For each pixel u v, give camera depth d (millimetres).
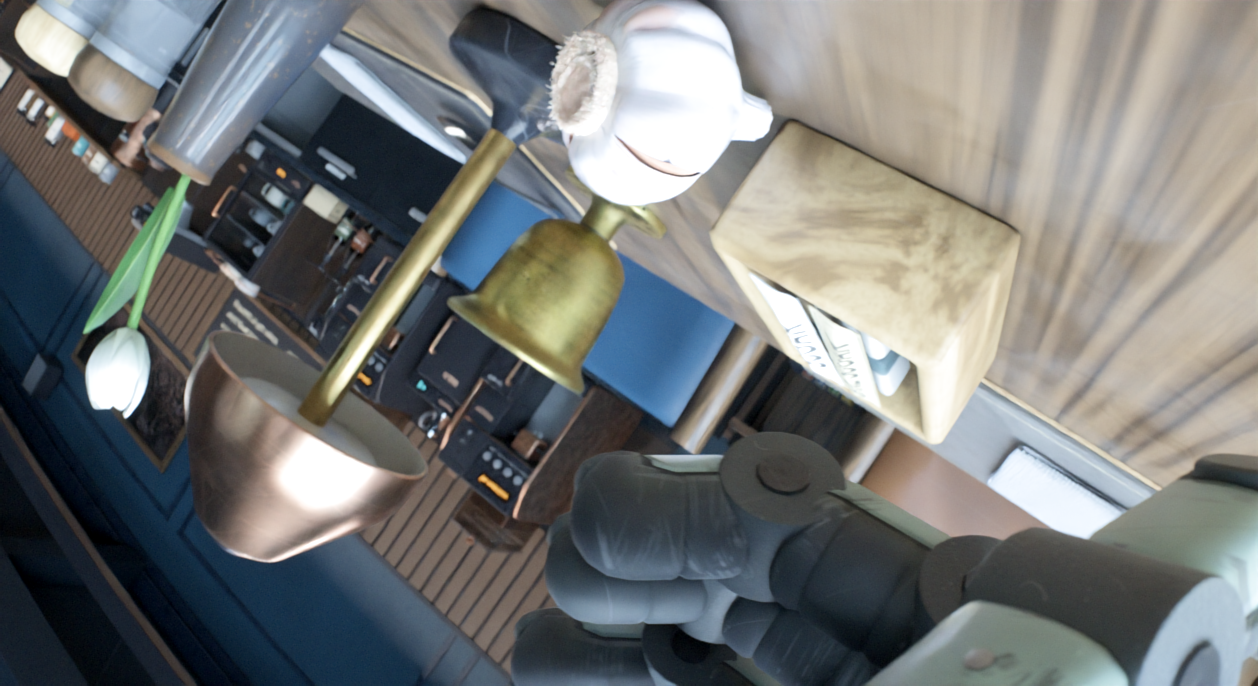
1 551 2893
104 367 368
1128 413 265
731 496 91
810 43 184
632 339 836
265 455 284
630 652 112
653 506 91
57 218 4770
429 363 2975
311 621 3463
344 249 3884
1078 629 55
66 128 4739
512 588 3188
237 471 289
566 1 254
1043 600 58
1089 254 186
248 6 378
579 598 104
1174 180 138
